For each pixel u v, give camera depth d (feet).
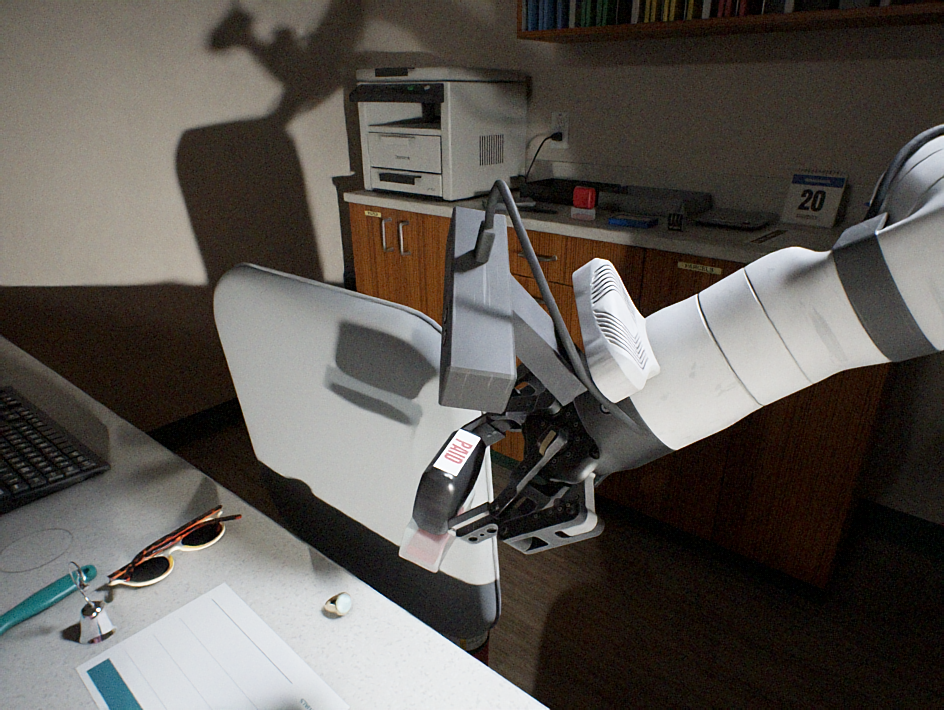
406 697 1.712
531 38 5.820
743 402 1.018
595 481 1.160
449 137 5.989
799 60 5.172
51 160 5.791
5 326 5.843
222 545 2.288
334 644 1.877
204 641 1.884
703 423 1.046
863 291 0.868
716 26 4.771
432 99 5.764
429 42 7.495
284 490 2.861
